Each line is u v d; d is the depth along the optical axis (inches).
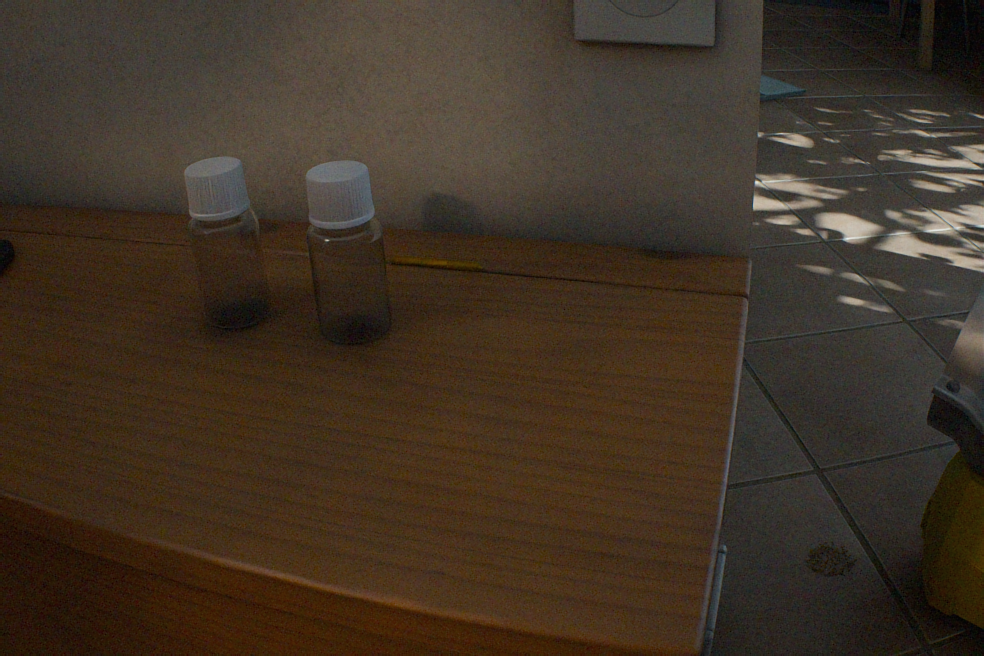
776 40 122.12
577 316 19.67
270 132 25.12
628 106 21.69
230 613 15.62
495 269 21.95
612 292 20.54
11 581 18.30
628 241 23.35
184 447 16.17
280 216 26.35
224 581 13.73
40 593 18.00
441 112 23.28
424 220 24.93
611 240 23.49
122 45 25.27
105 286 22.39
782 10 143.33
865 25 133.48
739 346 18.20
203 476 15.39
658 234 23.00
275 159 25.49
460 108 23.07
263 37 23.79
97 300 21.71
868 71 106.61
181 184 26.94
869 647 31.03
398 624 12.85
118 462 15.80
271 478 15.29
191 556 13.72
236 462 15.73
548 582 12.82
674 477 14.71
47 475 15.47
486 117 22.97
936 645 30.43
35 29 25.97
